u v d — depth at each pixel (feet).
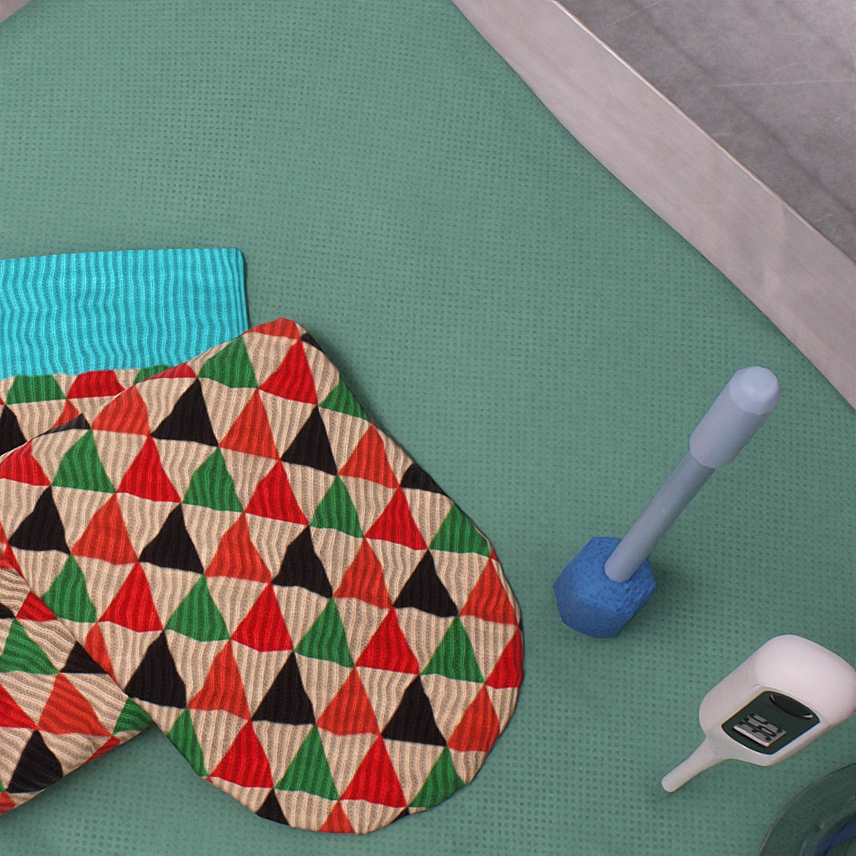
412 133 1.865
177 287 1.798
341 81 1.887
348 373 1.776
